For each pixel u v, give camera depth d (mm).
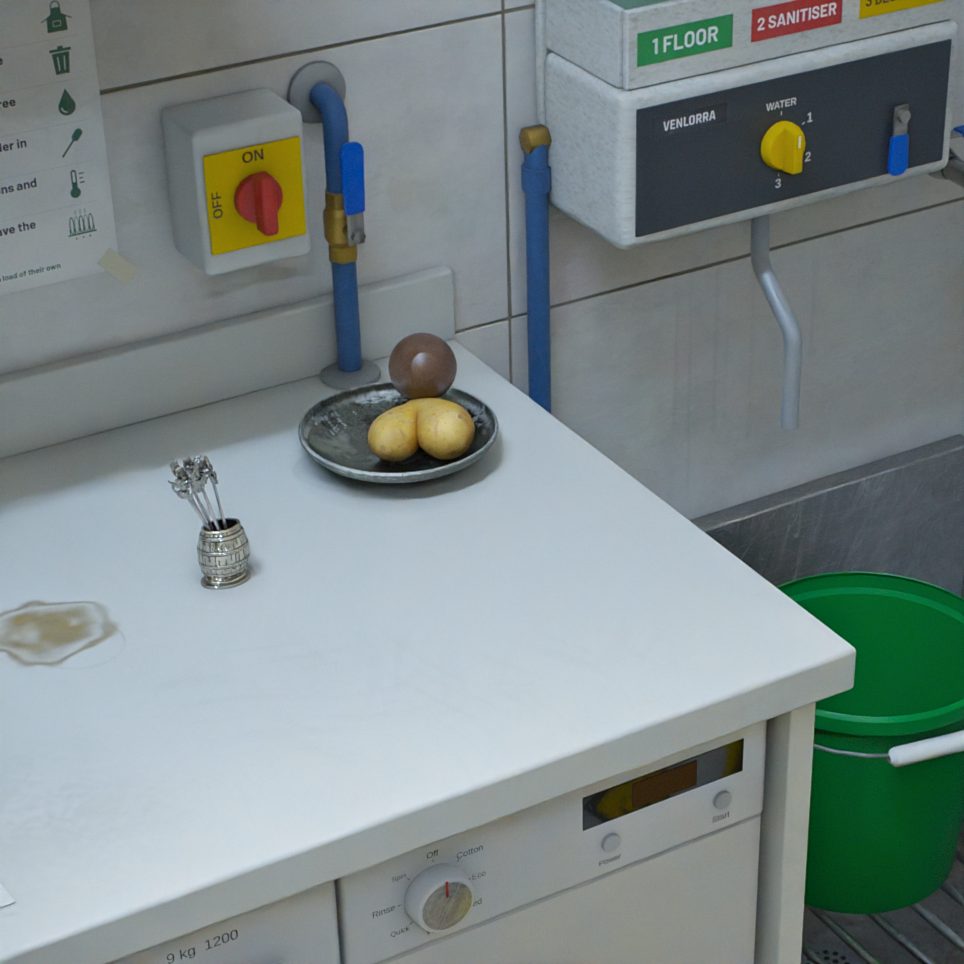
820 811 2410
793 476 2681
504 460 2126
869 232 2573
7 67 1977
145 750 1764
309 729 1787
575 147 2229
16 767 1746
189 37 2054
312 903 1782
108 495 2071
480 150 2263
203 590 1946
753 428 2615
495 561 1986
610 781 1892
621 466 2538
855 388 2669
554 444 2151
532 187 2277
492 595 1942
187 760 1754
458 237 2295
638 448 2539
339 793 1722
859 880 2454
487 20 2202
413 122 2210
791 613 1923
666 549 2003
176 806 1708
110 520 2036
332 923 1802
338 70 2136
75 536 2014
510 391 2235
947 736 2343
